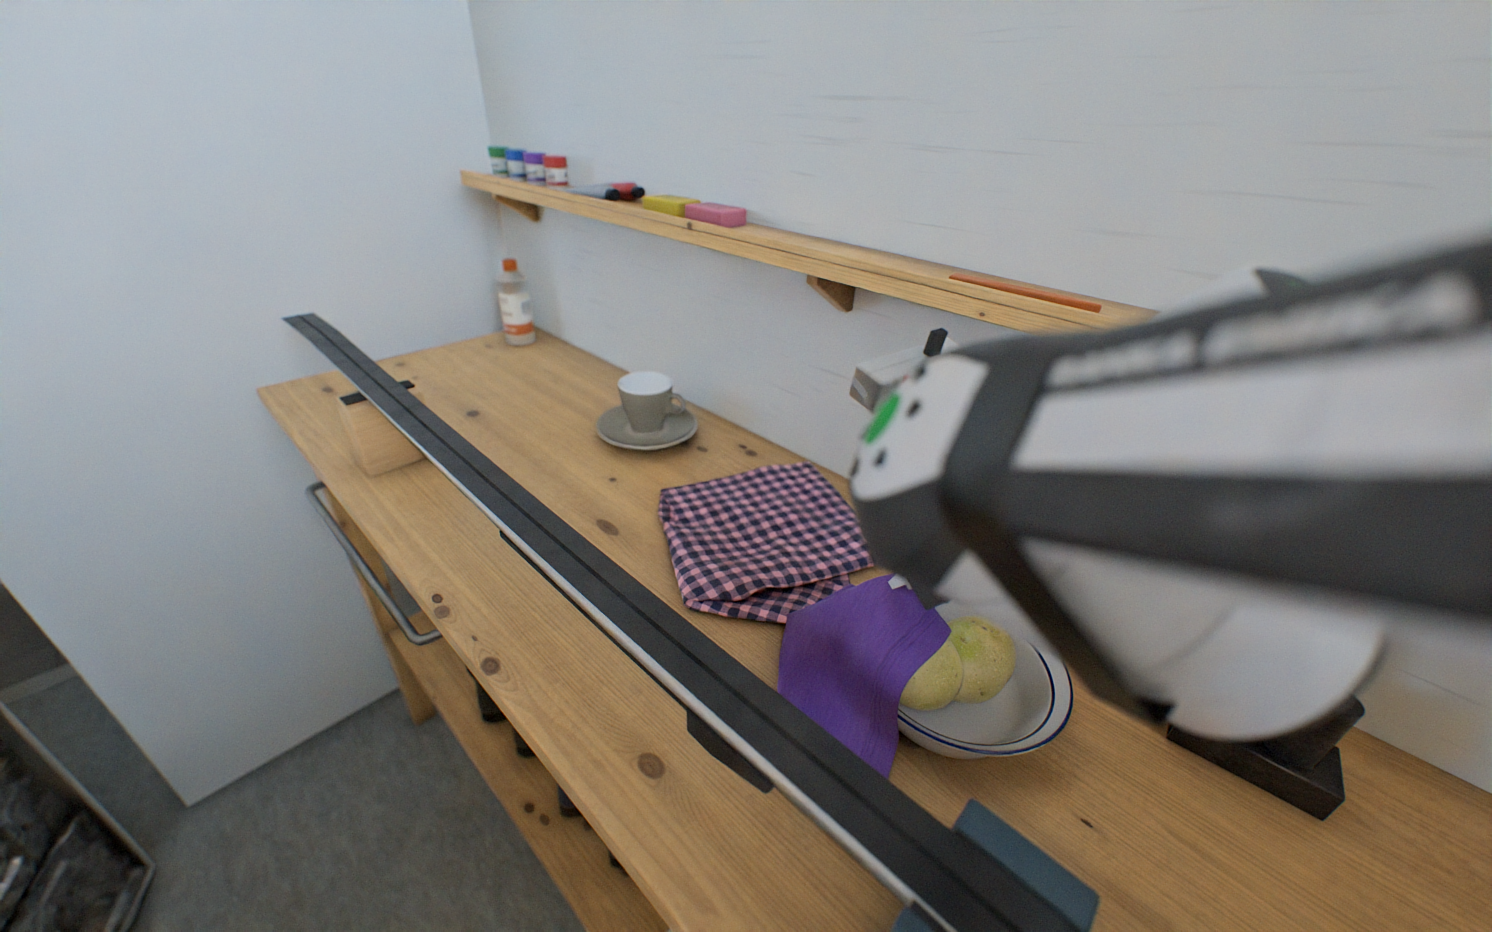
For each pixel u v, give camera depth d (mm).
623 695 510
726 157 773
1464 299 83
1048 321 477
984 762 469
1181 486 105
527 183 950
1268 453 96
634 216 788
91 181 830
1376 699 499
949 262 618
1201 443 107
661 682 423
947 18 540
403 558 646
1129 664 198
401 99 1038
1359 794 463
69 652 1011
